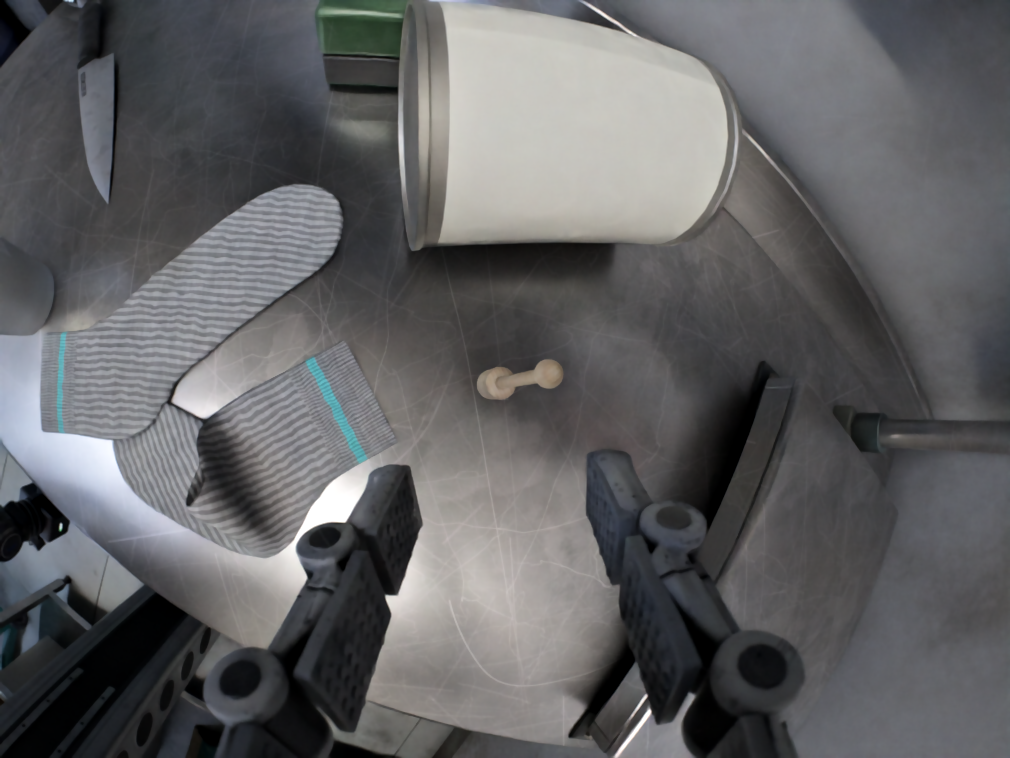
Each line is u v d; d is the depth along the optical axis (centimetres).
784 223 29.8
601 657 27.5
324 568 7.4
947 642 22.2
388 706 22.6
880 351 33.8
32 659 40.8
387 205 24.2
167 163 19.5
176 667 38.3
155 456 18.9
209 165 20.5
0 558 21.1
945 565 28.4
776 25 16.2
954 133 12.3
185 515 19.4
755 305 33.7
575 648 26.9
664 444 29.6
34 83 13.0
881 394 39.3
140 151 18.6
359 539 8.7
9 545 23.1
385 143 24.3
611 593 27.9
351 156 23.6
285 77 22.0
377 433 23.3
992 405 26.0
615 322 28.7
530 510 26.2
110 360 17.8
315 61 22.7
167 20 18.0
